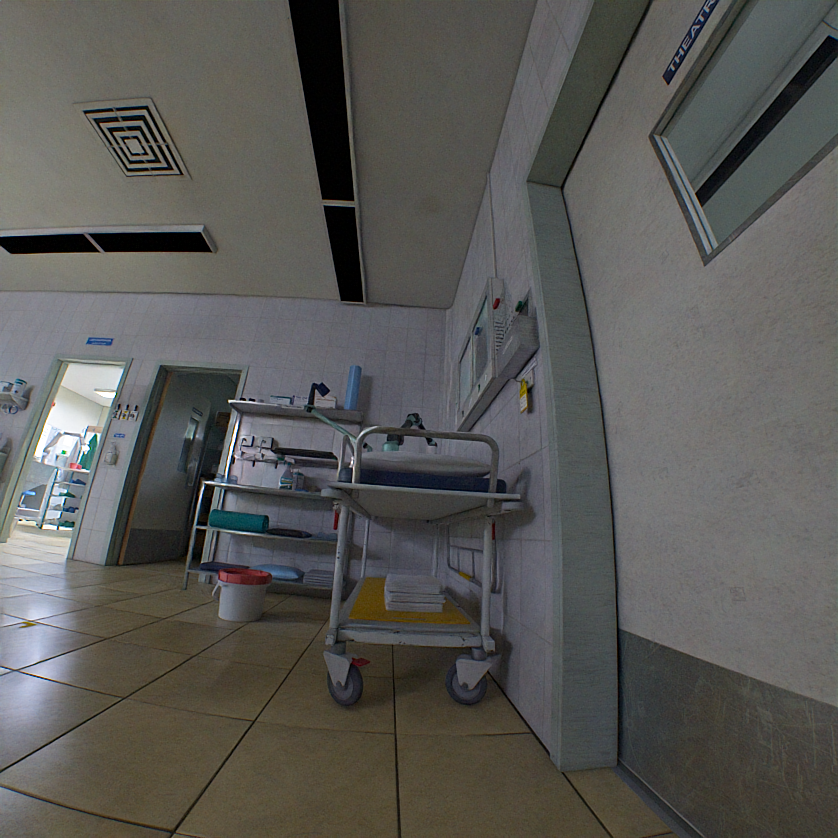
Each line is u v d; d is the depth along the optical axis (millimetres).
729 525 560
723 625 536
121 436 3009
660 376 788
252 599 1839
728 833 420
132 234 2671
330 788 623
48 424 5586
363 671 1304
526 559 1144
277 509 2923
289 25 1369
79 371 5124
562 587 854
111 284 3418
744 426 551
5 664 824
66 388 5953
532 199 1337
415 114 1841
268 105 1792
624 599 828
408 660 1470
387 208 2526
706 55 606
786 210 468
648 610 735
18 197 2268
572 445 986
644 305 857
